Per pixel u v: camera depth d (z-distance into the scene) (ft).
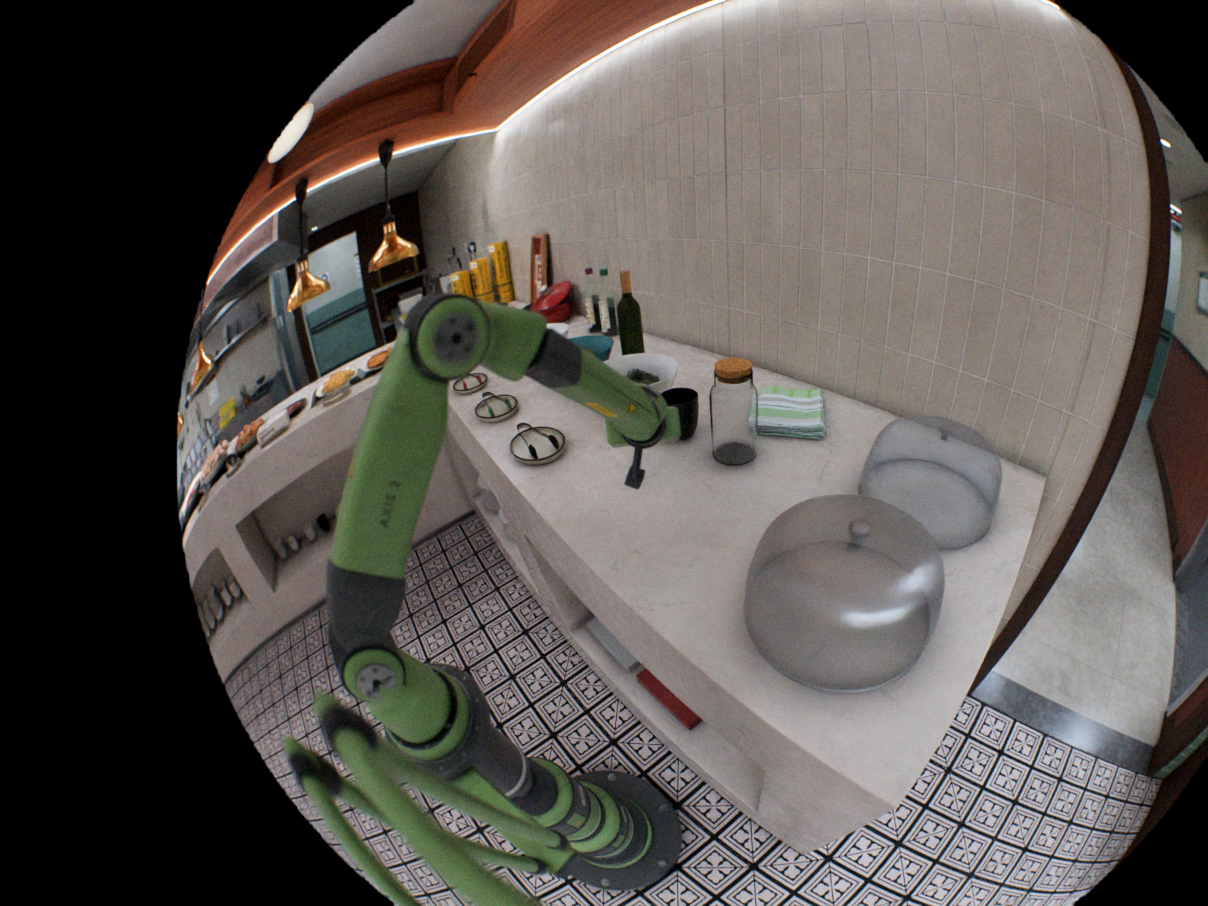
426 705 1.041
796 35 2.236
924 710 1.420
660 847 2.742
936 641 1.692
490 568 5.837
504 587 5.549
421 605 5.085
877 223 2.802
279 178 2.120
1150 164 1.053
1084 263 1.869
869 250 2.963
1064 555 2.721
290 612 3.982
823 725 1.419
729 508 2.511
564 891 2.232
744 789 2.821
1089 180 1.540
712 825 3.069
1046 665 4.124
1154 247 1.385
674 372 3.618
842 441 3.103
